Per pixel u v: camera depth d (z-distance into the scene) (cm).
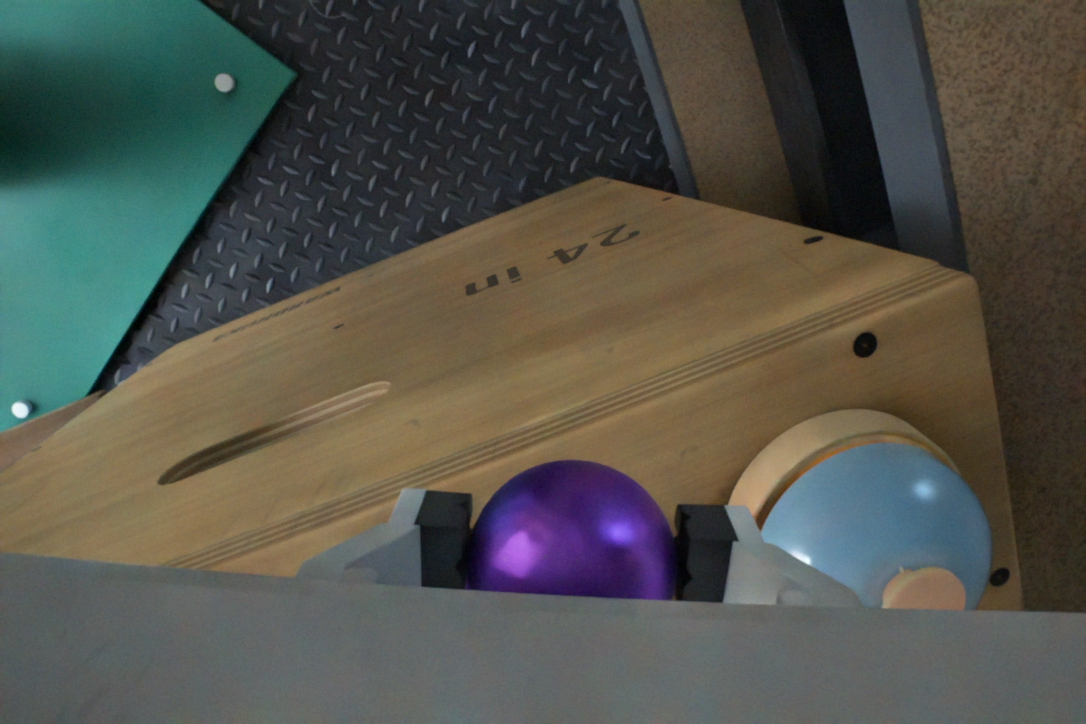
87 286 75.3
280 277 78.5
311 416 33.9
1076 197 30.9
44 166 71.3
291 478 25.6
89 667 8.5
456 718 8.1
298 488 24.5
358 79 73.3
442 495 15.0
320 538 21.2
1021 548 36.4
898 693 8.7
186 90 70.7
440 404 27.2
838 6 63.0
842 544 18.3
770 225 33.8
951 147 29.7
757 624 9.9
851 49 64.2
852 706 8.5
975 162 30.0
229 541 22.4
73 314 76.0
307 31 71.4
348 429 28.5
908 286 21.5
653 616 10.0
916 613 10.3
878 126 33.2
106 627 9.2
